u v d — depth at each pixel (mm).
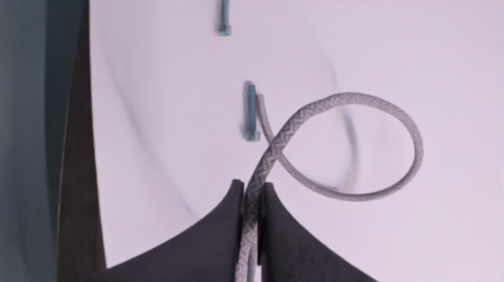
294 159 269
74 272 967
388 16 275
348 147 269
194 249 94
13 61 668
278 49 275
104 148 273
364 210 266
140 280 79
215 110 273
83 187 1010
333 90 272
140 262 86
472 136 267
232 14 277
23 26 685
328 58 273
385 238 264
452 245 262
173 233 268
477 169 265
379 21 274
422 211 265
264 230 119
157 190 270
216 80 274
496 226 262
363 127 270
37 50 745
